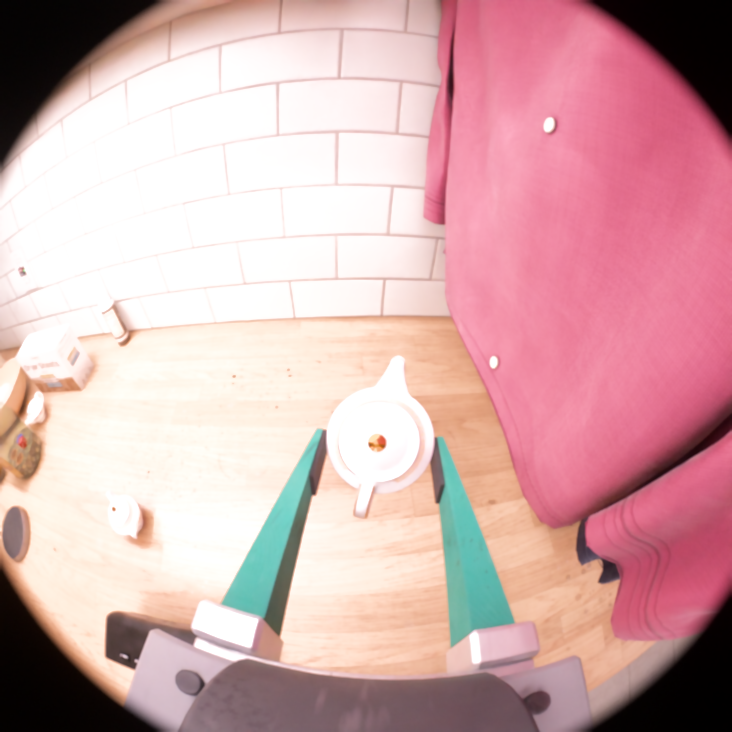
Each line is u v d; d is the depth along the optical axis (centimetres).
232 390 41.3
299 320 52.5
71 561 18.6
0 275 27.2
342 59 22.8
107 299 39.4
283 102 26.4
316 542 28.3
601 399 11.6
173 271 41.9
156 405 38.1
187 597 21.4
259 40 18.7
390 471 12.9
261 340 48.6
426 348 49.3
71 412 34.3
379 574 26.3
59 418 32.9
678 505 6.1
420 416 13.9
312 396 41.6
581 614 20.6
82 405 35.7
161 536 25.6
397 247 44.4
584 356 14.4
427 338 51.0
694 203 5.4
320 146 31.9
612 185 9.4
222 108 25.2
